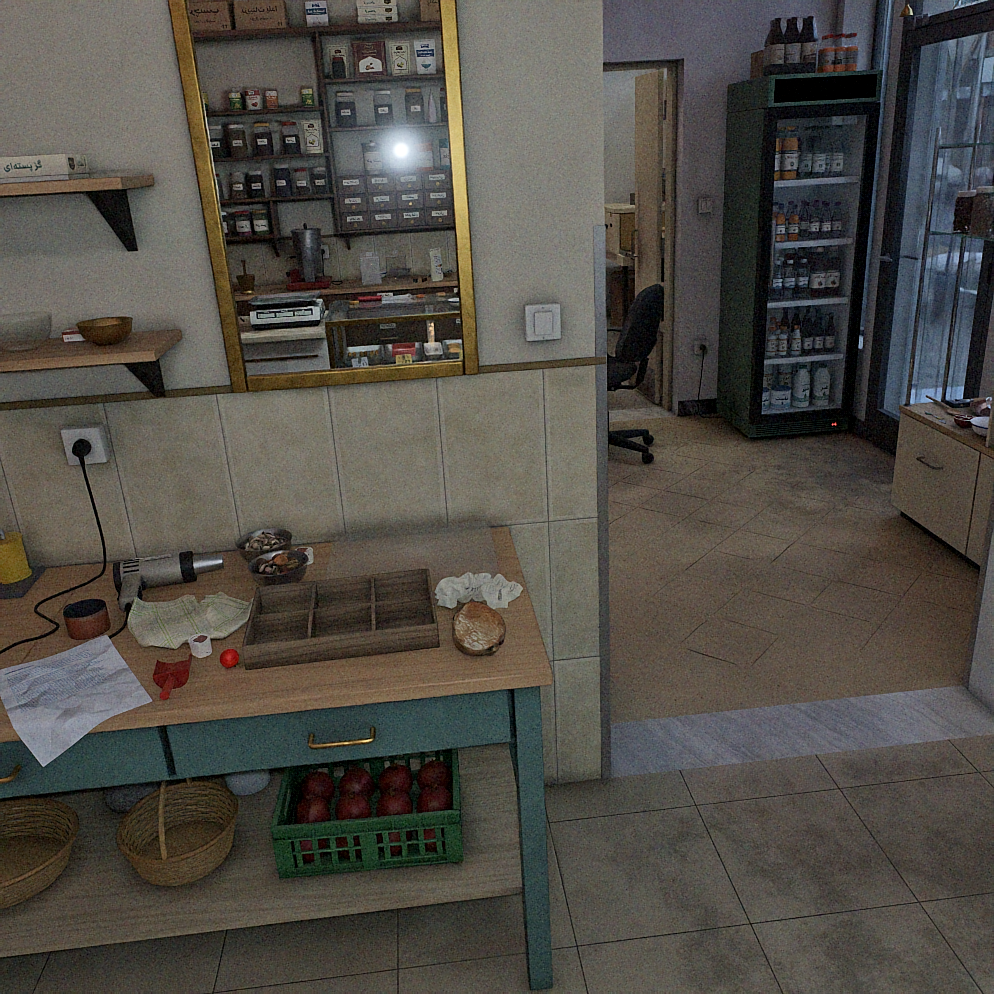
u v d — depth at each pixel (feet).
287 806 6.716
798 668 9.838
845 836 7.456
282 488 6.987
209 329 6.504
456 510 7.204
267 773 7.359
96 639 5.830
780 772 8.249
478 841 6.624
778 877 7.083
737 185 16.626
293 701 5.114
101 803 7.255
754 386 16.690
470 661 5.374
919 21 14.088
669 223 18.130
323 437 6.877
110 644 5.783
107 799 7.098
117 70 5.862
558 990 6.240
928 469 12.378
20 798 6.912
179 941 6.815
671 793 8.063
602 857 7.384
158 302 6.401
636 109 19.041
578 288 6.677
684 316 18.359
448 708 5.324
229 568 6.807
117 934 5.997
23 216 6.111
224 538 7.083
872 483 14.866
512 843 6.586
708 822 7.695
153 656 5.633
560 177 6.385
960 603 10.981
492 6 5.957
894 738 8.619
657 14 16.322
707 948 6.497
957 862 7.127
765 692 9.448
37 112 5.899
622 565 12.484
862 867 7.132
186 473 6.865
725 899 6.907
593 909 6.886
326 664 5.431
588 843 7.541
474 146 6.253
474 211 6.406
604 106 28.139
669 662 10.093
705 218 17.705
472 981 6.346
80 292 6.322
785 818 7.690
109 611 6.246
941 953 6.351
